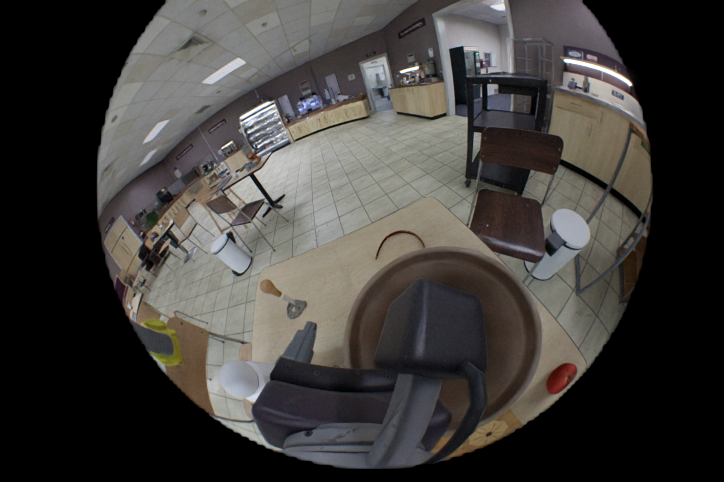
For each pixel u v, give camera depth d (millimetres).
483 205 760
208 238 2118
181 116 2608
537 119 684
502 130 627
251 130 5423
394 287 259
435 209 481
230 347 661
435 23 2281
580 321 276
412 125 3559
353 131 4522
